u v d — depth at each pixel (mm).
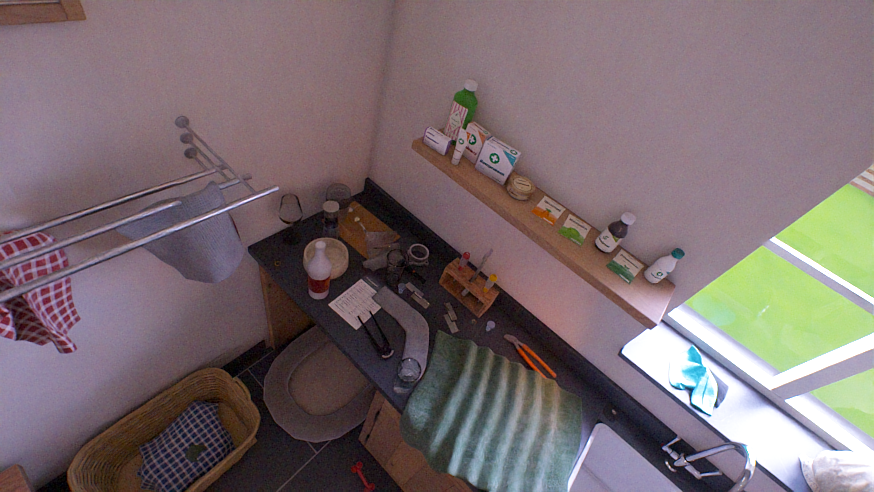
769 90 789
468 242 1592
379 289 1526
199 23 883
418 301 1534
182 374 1718
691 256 1042
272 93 1146
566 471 1235
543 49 1039
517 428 1280
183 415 1742
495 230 1463
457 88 1275
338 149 1539
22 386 1140
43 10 669
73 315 1000
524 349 1512
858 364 1129
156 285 1279
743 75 804
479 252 1577
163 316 1396
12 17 647
